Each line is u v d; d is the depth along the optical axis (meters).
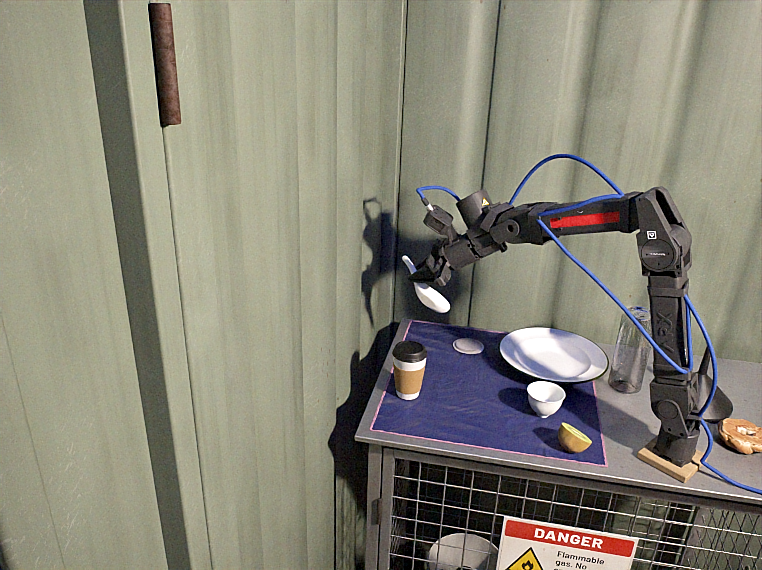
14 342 0.373
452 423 1.177
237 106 0.693
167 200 0.475
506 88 1.328
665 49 1.236
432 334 1.482
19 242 0.368
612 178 1.356
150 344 0.496
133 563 0.537
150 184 0.450
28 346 0.385
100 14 0.397
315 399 1.091
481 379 1.315
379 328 1.592
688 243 0.987
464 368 1.352
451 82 1.346
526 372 1.286
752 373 1.369
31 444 0.377
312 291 1.004
